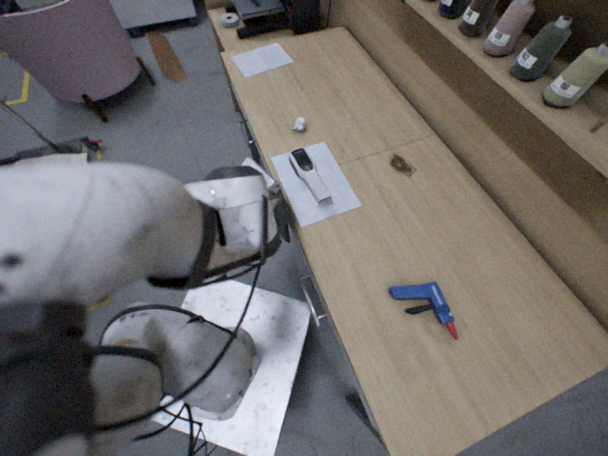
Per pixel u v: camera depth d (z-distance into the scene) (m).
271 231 0.464
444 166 0.907
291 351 0.739
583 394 1.285
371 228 0.794
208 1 1.498
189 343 0.400
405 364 0.628
